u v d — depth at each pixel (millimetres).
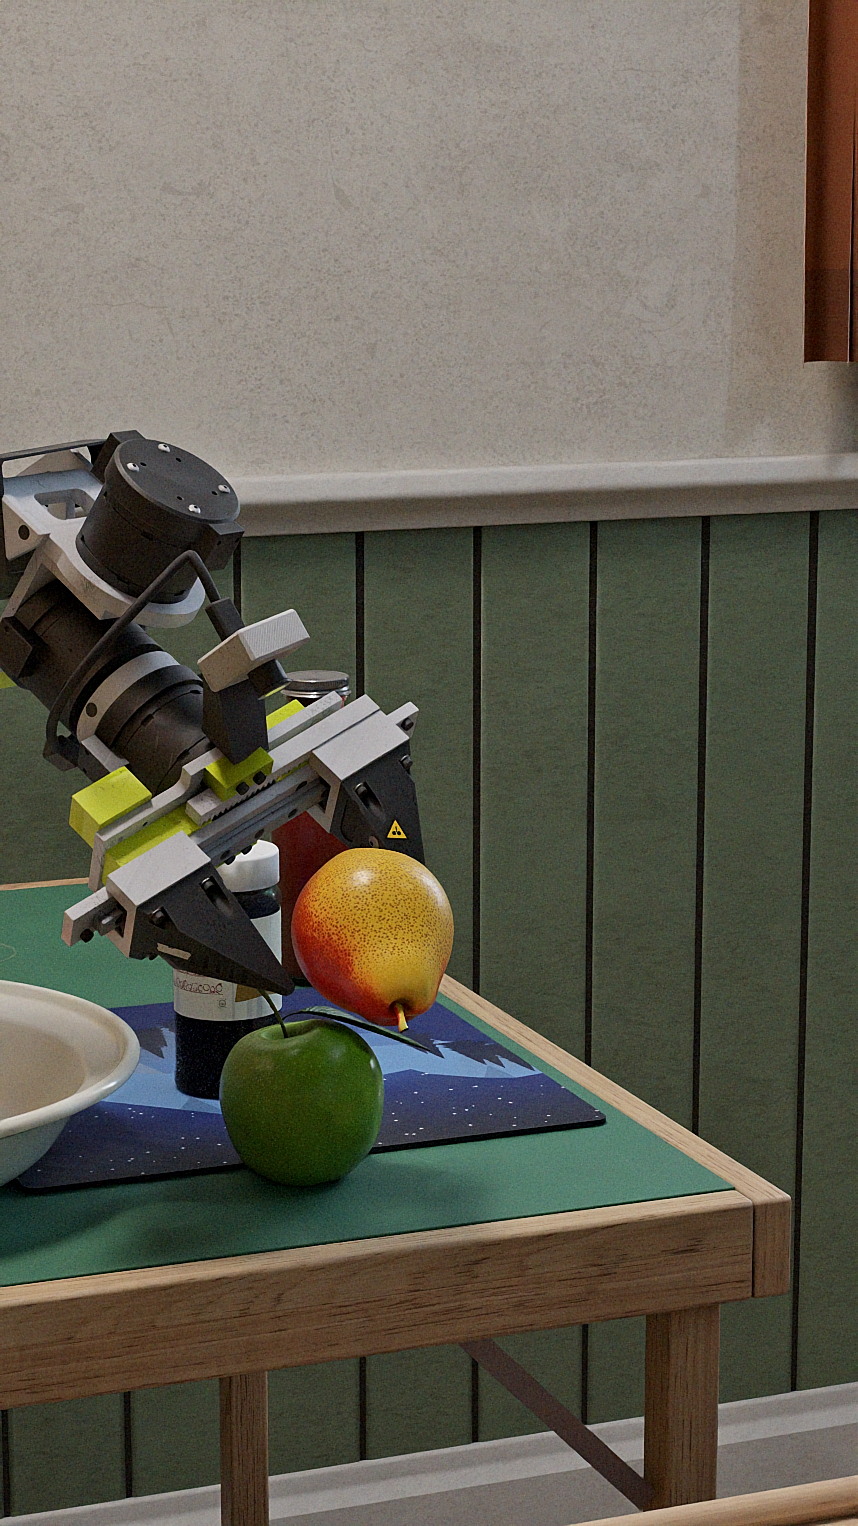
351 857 1365
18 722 2323
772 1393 2673
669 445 2488
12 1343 1339
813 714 2573
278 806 1414
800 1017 2619
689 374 2483
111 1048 1517
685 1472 1505
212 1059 1603
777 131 2475
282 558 2377
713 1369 1501
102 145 2277
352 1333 1399
